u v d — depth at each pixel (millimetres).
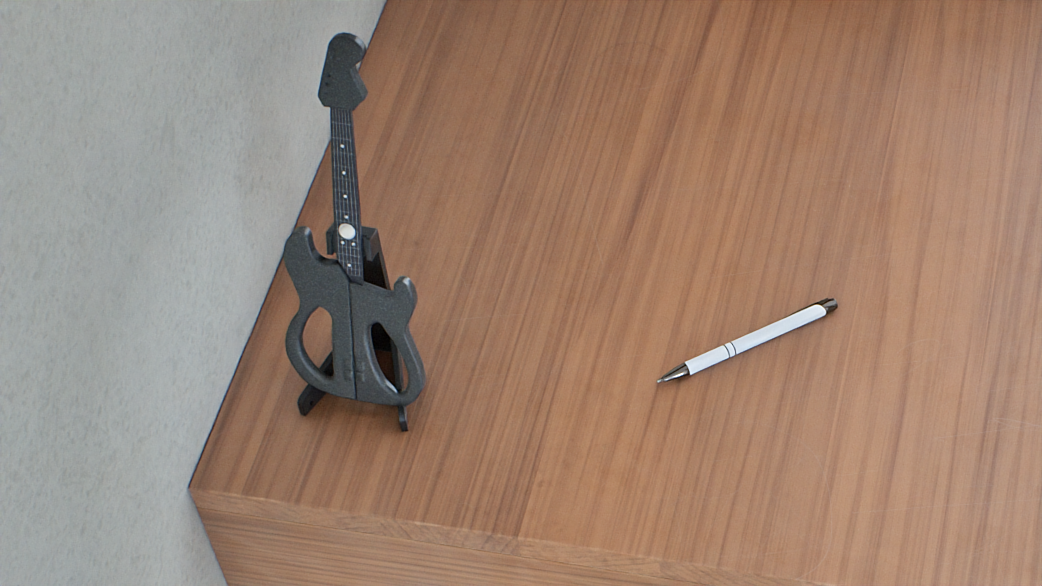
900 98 1507
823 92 1509
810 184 1458
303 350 1316
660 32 1541
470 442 1327
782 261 1417
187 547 1320
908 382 1361
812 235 1431
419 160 1463
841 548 1287
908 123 1493
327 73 1193
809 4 1561
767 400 1350
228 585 1400
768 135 1484
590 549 1284
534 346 1371
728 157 1471
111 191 1127
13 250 1025
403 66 1515
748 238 1429
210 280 1290
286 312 1383
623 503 1302
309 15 1395
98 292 1130
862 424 1341
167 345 1237
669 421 1339
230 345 1342
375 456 1319
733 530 1293
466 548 1308
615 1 1558
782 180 1460
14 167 1013
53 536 1120
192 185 1238
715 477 1315
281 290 1394
